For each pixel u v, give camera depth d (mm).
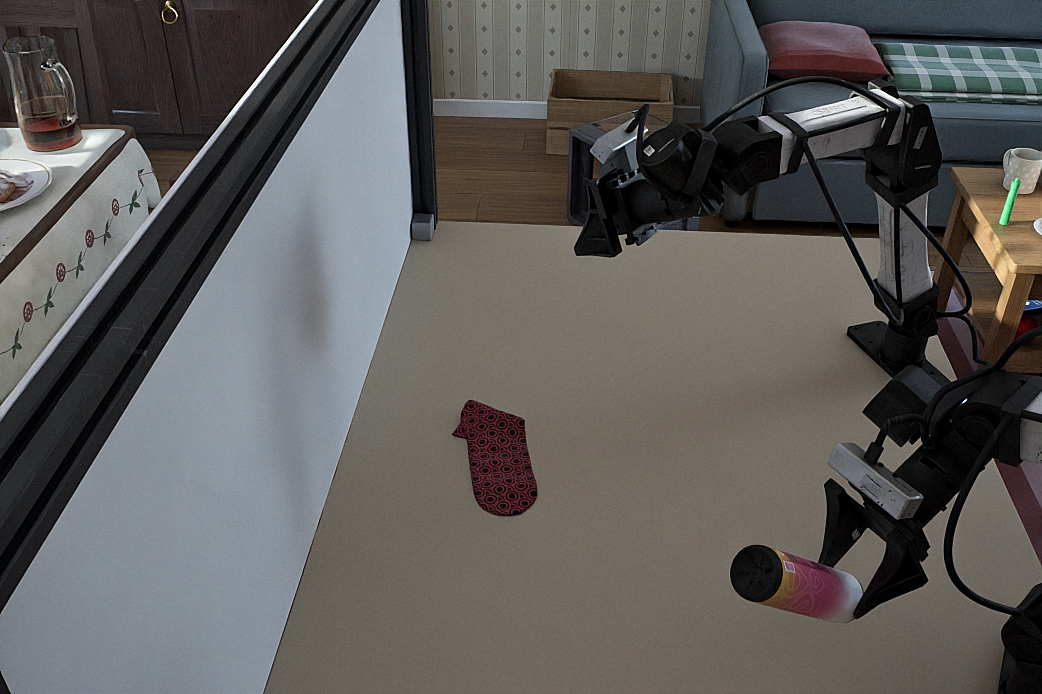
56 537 634
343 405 1407
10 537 508
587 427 1454
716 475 1373
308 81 1012
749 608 1186
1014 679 1049
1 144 2099
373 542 1270
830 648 1139
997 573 1230
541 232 1921
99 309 656
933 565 1240
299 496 1201
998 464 2430
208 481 897
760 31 3518
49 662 631
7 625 581
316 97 1044
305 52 1081
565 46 3976
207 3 3531
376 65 1518
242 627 1009
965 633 1156
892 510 925
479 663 1122
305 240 1176
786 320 1680
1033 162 2547
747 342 1628
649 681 1103
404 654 1131
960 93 3173
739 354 1601
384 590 1207
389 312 1696
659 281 1779
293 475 1171
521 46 3988
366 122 1468
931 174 1323
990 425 927
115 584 720
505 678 1106
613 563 1243
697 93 4050
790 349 1613
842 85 1213
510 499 1327
